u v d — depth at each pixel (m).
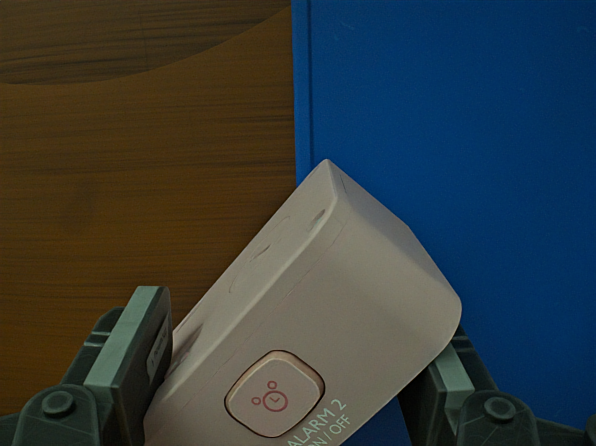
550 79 0.141
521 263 0.150
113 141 0.151
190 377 0.084
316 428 0.085
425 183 0.148
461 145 0.145
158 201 0.153
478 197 0.148
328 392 0.083
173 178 0.152
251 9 0.143
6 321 0.162
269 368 0.082
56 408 0.065
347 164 0.148
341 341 0.082
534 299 0.152
